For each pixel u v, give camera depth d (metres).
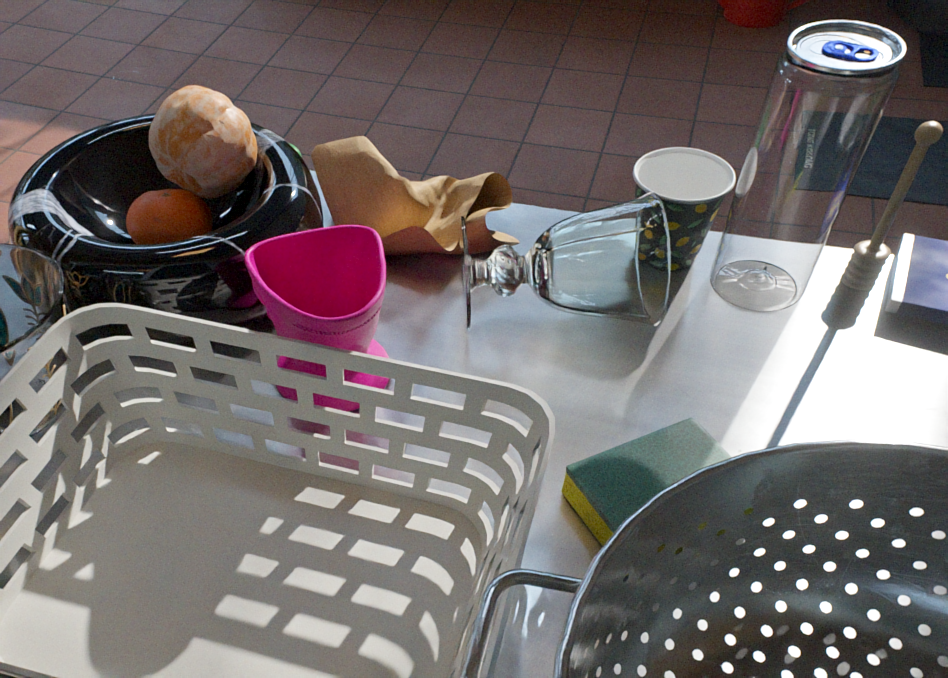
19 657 0.407
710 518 0.360
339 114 2.336
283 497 0.464
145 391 0.526
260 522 0.454
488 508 0.460
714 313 0.563
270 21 2.720
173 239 0.561
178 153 0.550
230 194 0.610
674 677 0.396
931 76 2.343
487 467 0.479
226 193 0.584
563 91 2.388
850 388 0.515
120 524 0.456
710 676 0.379
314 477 0.473
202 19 2.732
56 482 0.448
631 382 0.522
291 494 0.466
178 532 0.451
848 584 0.393
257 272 0.490
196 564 0.437
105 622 0.417
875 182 2.034
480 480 0.440
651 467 0.447
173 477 0.476
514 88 2.408
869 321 0.554
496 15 2.716
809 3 2.675
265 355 0.446
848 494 0.364
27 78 2.478
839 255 0.599
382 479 0.463
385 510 0.457
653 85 2.391
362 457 0.459
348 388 0.440
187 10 2.775
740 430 0.494
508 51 2.555
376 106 2.361
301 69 2.510
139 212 0.559
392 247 0.594
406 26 2.682
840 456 0.351
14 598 0.427
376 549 0.440
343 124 2.301
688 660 0.382
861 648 0.387
